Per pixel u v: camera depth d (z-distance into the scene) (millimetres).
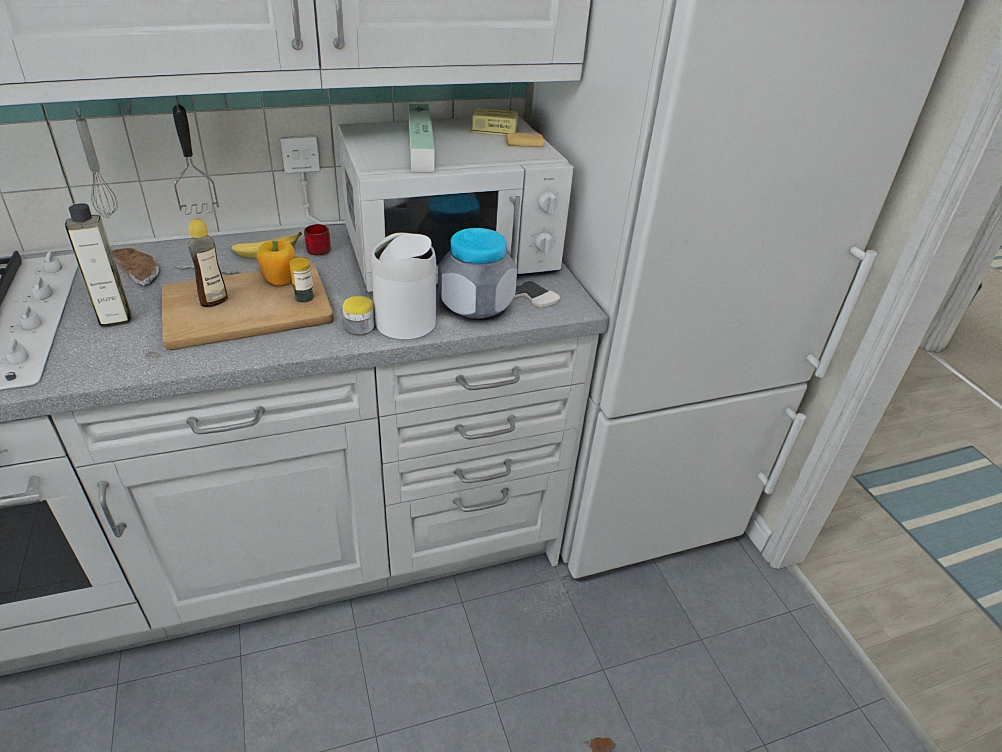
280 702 1654
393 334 1351
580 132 1470
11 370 1200
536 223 1494
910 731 1671
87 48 1099
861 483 2378
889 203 1487
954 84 1293
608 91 1324
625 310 1398
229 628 1804
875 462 2471
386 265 1262
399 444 1514
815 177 1323
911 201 1432
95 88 1141
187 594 1594
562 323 1436
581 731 1641
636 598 1956
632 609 1926
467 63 1315
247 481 1437
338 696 1676
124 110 1444
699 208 1279
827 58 1167
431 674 1738
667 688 1741
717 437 1746
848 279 1538
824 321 1601
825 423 1760
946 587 2036
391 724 1629
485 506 1671
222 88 1207
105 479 1316
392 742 1595
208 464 1375
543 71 1376
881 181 1385
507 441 1617
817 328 1609
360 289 1500
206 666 1715
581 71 1402
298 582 1689
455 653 1789
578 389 1586
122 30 1103
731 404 1680
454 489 1661
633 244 1324
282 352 1299
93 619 1540
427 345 1353
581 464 1755
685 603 1951
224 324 1325
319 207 1720
